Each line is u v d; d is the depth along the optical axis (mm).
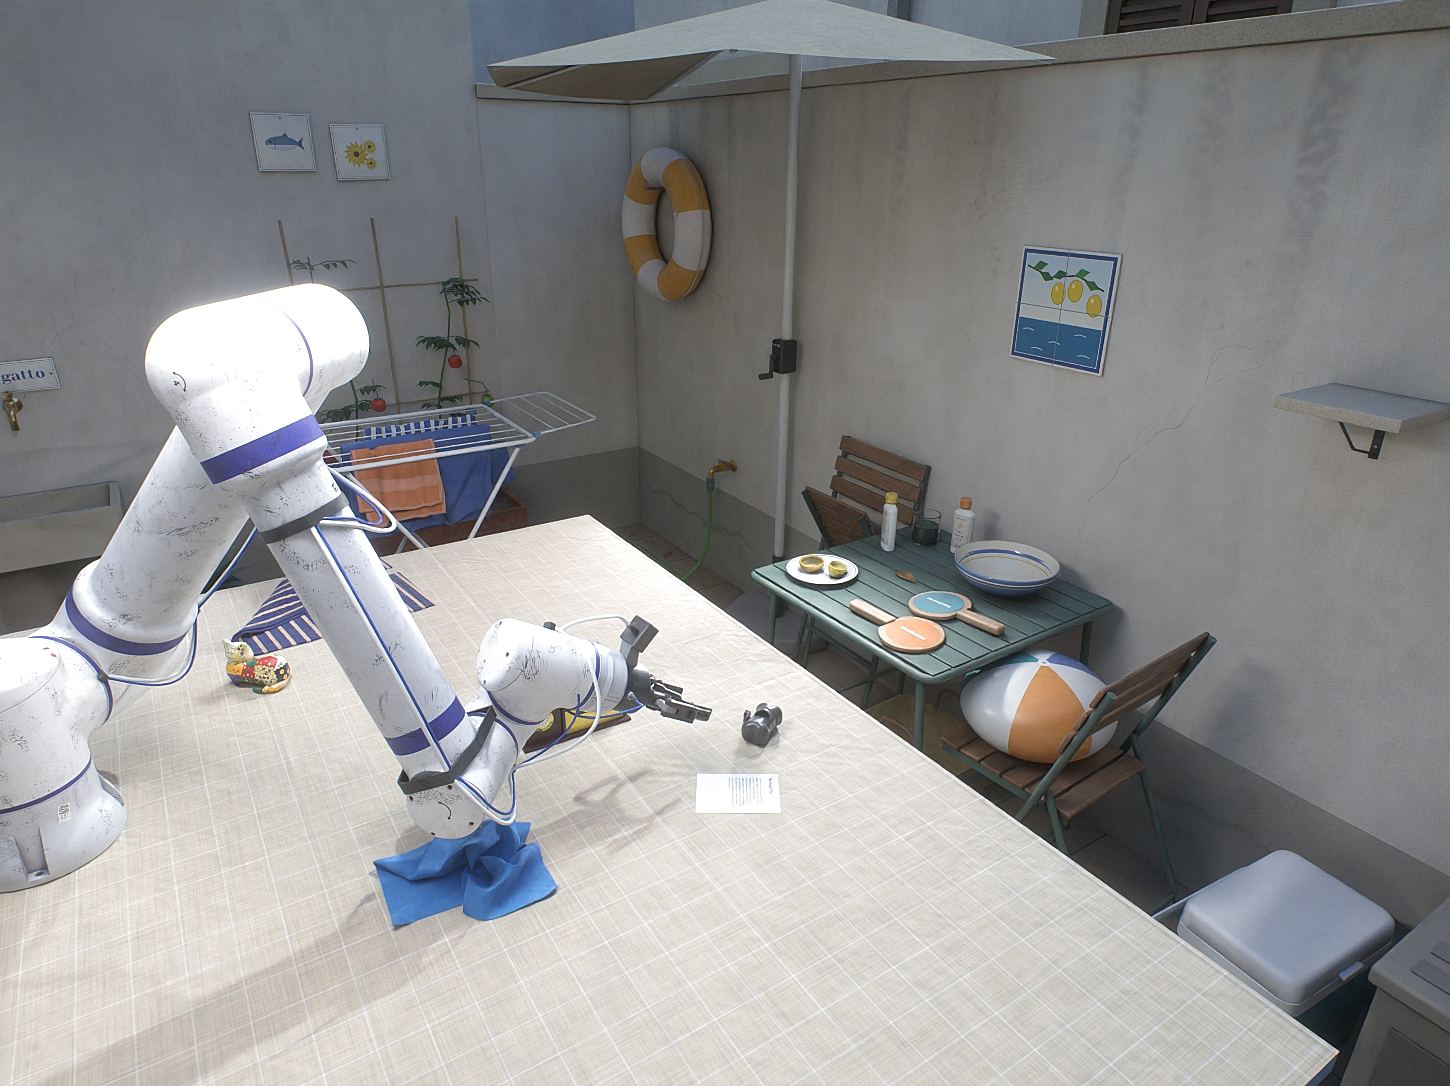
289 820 1315
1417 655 1844
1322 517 1945
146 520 1181
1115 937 1129
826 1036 998
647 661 1741
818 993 1049
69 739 1208
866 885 1207
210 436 959
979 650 2122
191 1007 1024
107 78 3059
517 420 4249
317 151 3458
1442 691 1819
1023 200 2418
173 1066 958
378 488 2955
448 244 3826
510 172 3867
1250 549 2090
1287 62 1830
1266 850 2203
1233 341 2029
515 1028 1003
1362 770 1979
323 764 1437
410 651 1087
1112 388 2306
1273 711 2120
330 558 1012
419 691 1091
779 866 1238
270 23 3251
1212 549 2167
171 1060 964
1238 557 2117
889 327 2941
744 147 3401
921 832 1303
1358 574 1907
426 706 1096
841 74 2869
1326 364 1879
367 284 3706
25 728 1148
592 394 4414
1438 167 1658
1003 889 1202
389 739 1107
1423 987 1476
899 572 2517
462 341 3832
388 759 1450
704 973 1073
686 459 4254
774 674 1701
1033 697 2050
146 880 1203
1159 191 2103
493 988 1051
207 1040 986
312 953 1095
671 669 1714
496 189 3859
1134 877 2444
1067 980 1069
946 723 2772
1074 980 1069
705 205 3594
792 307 3227
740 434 3818
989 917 1157
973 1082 949
